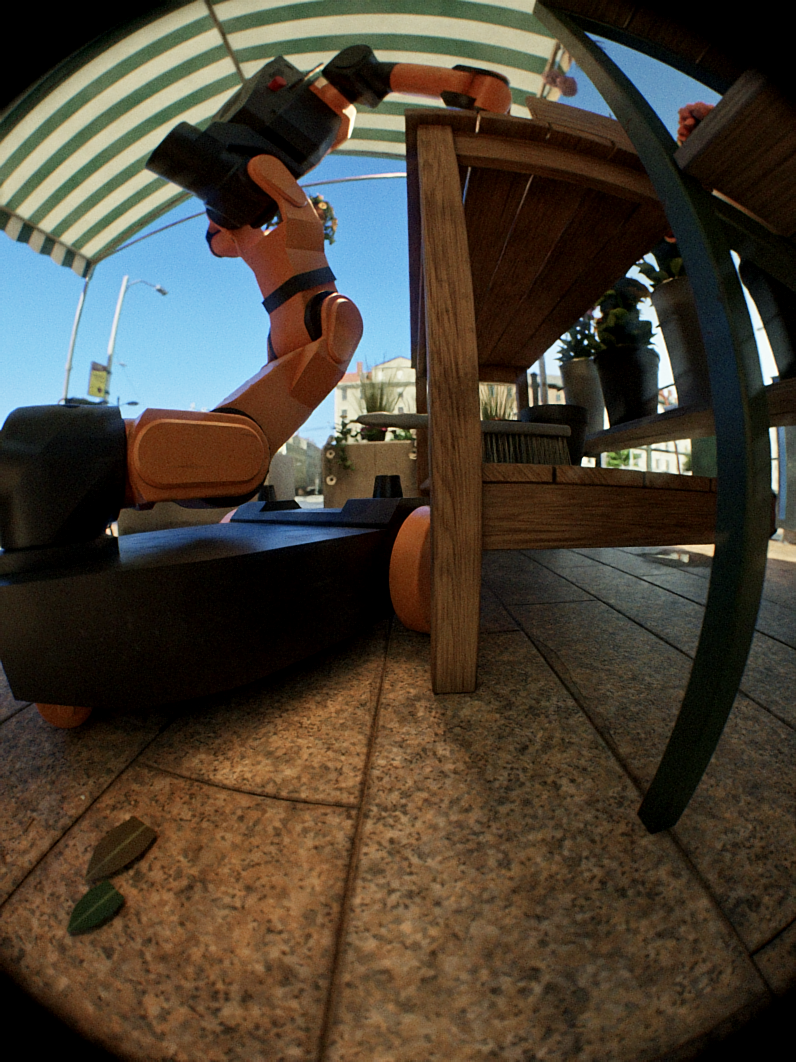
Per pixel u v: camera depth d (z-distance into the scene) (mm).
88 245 1199
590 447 1200
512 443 444
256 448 440
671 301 538
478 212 466
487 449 419
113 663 223
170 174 271
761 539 114
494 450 416
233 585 297
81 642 204
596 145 241
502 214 464
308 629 378
